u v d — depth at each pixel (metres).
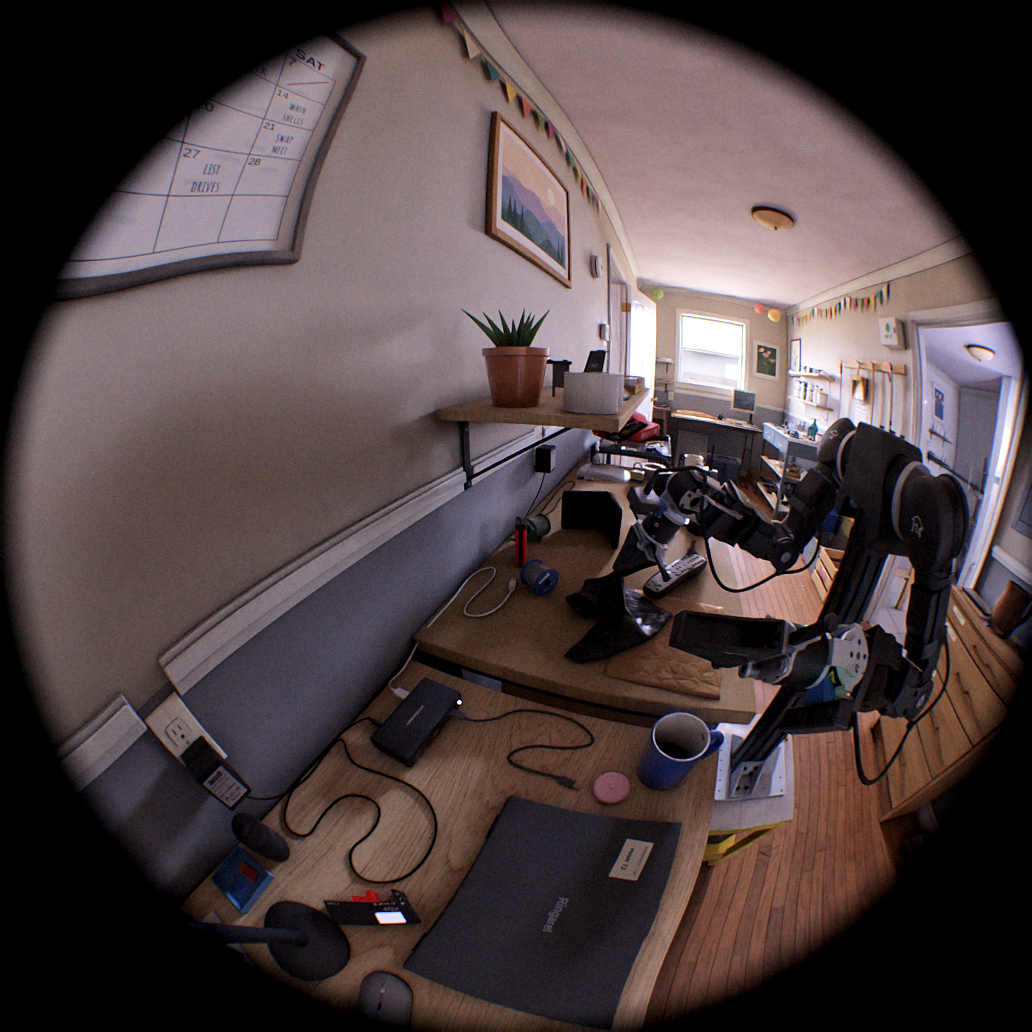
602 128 0.722
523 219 0.709
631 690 0.500
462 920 0.171
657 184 1.212
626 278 2.584
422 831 0.312
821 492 0.454
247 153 0.086
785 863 0.417
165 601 0.197
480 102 0.344
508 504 0.959
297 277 0.273
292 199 0.196
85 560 0.092
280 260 0.231
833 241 0.903
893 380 1.166
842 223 0.631
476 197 0.519
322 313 0.327
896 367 1.069
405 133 0.270
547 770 0.415
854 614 0.359
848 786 0.580
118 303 0.068
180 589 0.217
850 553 0.370
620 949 0.113
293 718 0.357
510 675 0.558
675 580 0.717
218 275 0.175
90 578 0.097
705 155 0.723
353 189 0.272
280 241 0.220
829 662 0.202
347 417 0.412
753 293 2.980
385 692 0.534
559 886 0.226
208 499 0.247
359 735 0.445
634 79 0.292
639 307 2.877
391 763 0.408
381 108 0.184
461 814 0.345
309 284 0.293
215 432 0.242
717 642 0.238
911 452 0.234
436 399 0.586
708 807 0.318
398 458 0.524
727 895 0.406
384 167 0.290
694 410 4.312
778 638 0.209
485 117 0.397
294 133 0.113
